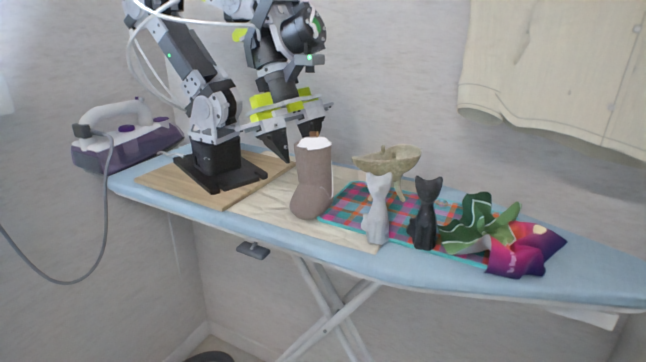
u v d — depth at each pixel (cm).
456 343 97.5
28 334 90.3
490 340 92.3
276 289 123.8
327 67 85.4
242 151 92.1
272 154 93.0
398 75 78.5
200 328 146.6
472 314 91.9
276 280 122.0
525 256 49.4
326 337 121.0
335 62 84.1
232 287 135.0
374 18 76.5
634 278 52.0
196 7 96.3
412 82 77.7
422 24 72.7
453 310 94.1
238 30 64.7
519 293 51.0
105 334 109.6
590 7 51.2
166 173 80.3
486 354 94.4
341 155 92.5
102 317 107.5
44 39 80.6
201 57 73.8
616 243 71.1
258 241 64.9
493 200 79.0
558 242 53.8
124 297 112.9
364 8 76.7
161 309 127.4
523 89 58.7
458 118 76.1
